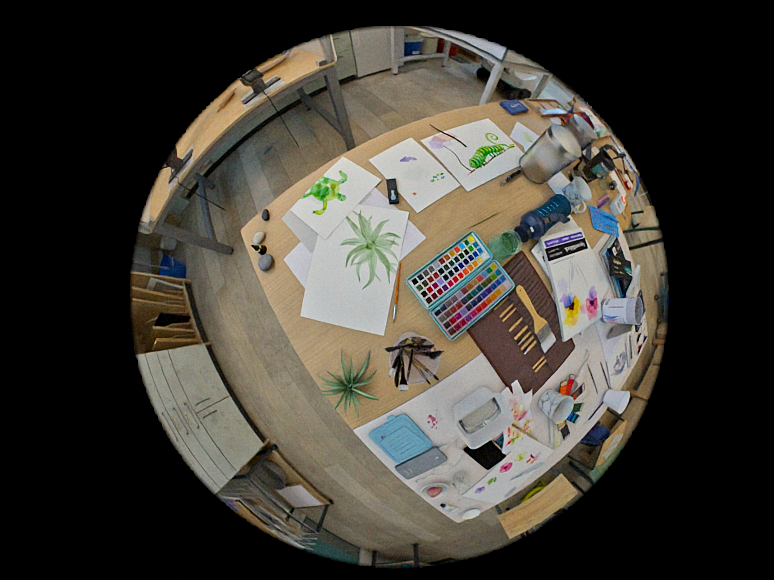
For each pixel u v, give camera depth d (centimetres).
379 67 122.3
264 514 64.9
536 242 50.5
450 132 51.3
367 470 119.5
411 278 49.7
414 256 50.2
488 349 48.5
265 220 49.6
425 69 132.5
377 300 49.7
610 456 72.8
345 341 49.5
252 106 46.1
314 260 49.9
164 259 102.0
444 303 48.2
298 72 46.7
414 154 50.8
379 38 80.2
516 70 92.5
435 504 47.5
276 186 126.5
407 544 114.5
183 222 125.9
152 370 51.0
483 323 49.0
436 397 49.1
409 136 51.5
